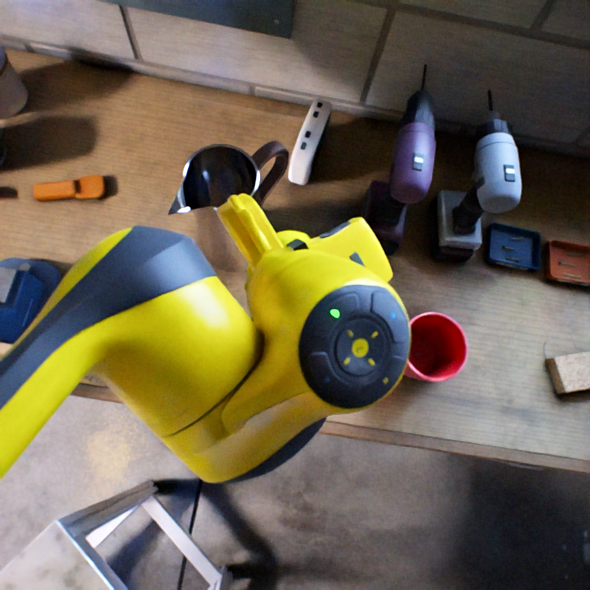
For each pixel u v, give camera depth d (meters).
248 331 0.286
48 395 0.215
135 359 0.248
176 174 0.847
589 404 0.789
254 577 1.416
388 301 0.252
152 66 0.901
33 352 0.216
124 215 0.810
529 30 0.715
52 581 0.725
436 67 0.802
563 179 0.937
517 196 0.652
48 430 1.487
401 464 1.569
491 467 1.597
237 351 0.271
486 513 1.547
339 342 0.238
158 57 0.872
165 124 0.879
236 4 0.723
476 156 0.695
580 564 1.526
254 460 0.275
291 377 0.242
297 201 0.856
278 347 0.255
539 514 1.564
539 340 0.817
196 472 0.287
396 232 0.778
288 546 1.453
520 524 1.547
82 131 0.855
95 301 0.233
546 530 1.549
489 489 1.573
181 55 0.859
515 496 1.574
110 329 0.237
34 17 0.824
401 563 1.471
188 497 1.467
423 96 0.694
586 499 1.596
